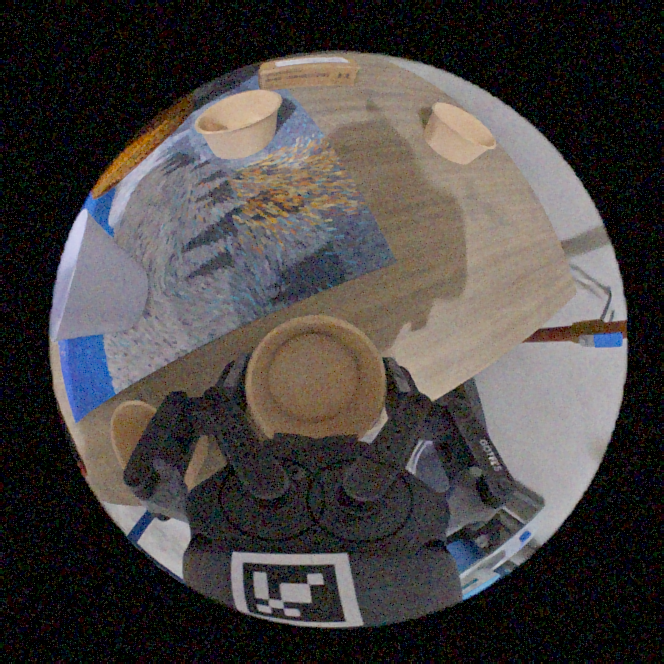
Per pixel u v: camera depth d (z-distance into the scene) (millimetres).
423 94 206
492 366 799
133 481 54
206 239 169
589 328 243
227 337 172
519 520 722
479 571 466
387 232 189
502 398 792
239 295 171
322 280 179
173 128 154
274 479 63
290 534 54
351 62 142
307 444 87
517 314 204
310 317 133
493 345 199
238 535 51
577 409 425
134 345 159
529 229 212
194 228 167
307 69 143
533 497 657
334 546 52
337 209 182
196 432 103
